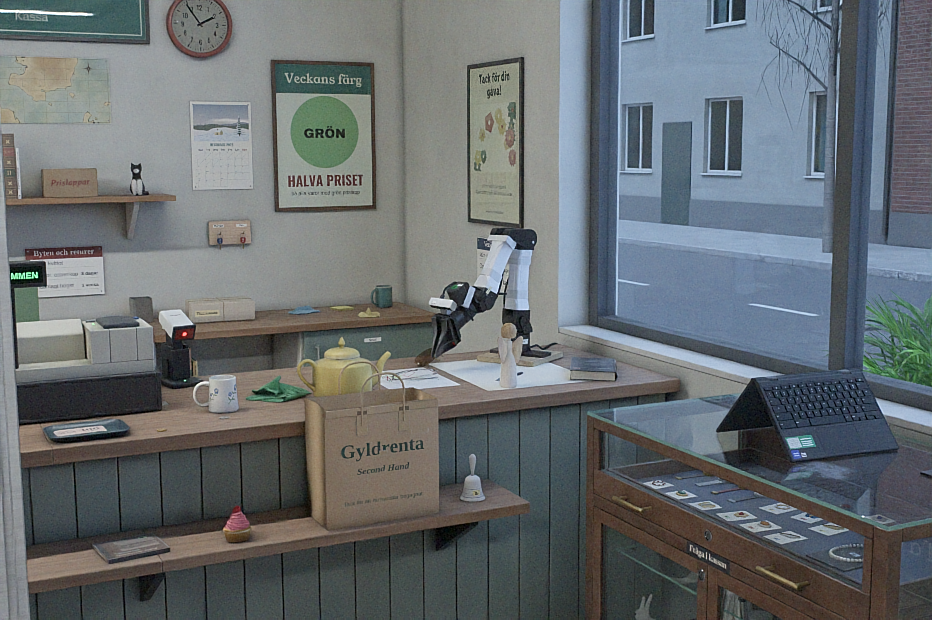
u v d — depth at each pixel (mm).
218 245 4911
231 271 4949
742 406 2595
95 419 2918
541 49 4053
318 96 5018
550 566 3330
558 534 3329
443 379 3404
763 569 2259
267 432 2855
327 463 2753
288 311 4999
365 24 5081
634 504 2725
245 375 3480
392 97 5178
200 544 2676
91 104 4612
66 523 2711
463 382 3360
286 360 4867
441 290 4955
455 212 4777
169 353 3325
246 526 2694
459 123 4689
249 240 4951
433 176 4955
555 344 4007
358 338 4762
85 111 4605
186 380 3328
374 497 2816
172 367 3319
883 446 2497
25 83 4494
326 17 5000
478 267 4596
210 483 2853
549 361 3686
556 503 3313
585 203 4058
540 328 4186
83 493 2720
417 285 5188
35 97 4517
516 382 3285
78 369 2925
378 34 5114
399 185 5245
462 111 4657
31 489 2666
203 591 2879
